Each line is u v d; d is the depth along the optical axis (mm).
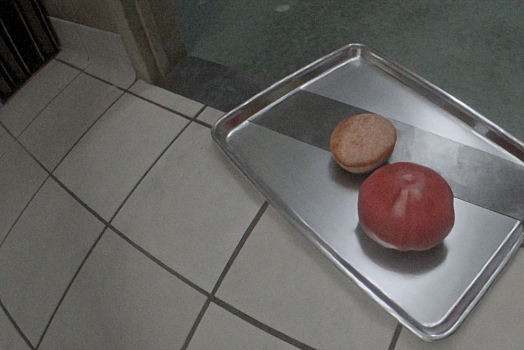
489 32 776
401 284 403
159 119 459
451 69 660
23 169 326
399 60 647
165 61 495
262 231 402
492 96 636
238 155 454
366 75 602
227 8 672
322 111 531
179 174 415
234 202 414
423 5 798
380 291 392
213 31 614
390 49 663
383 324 372
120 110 449
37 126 378
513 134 588
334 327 358
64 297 266
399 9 766
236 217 403
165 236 361
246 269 369
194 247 365
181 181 410
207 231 382
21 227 280
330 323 359
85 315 267
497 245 459
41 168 342
